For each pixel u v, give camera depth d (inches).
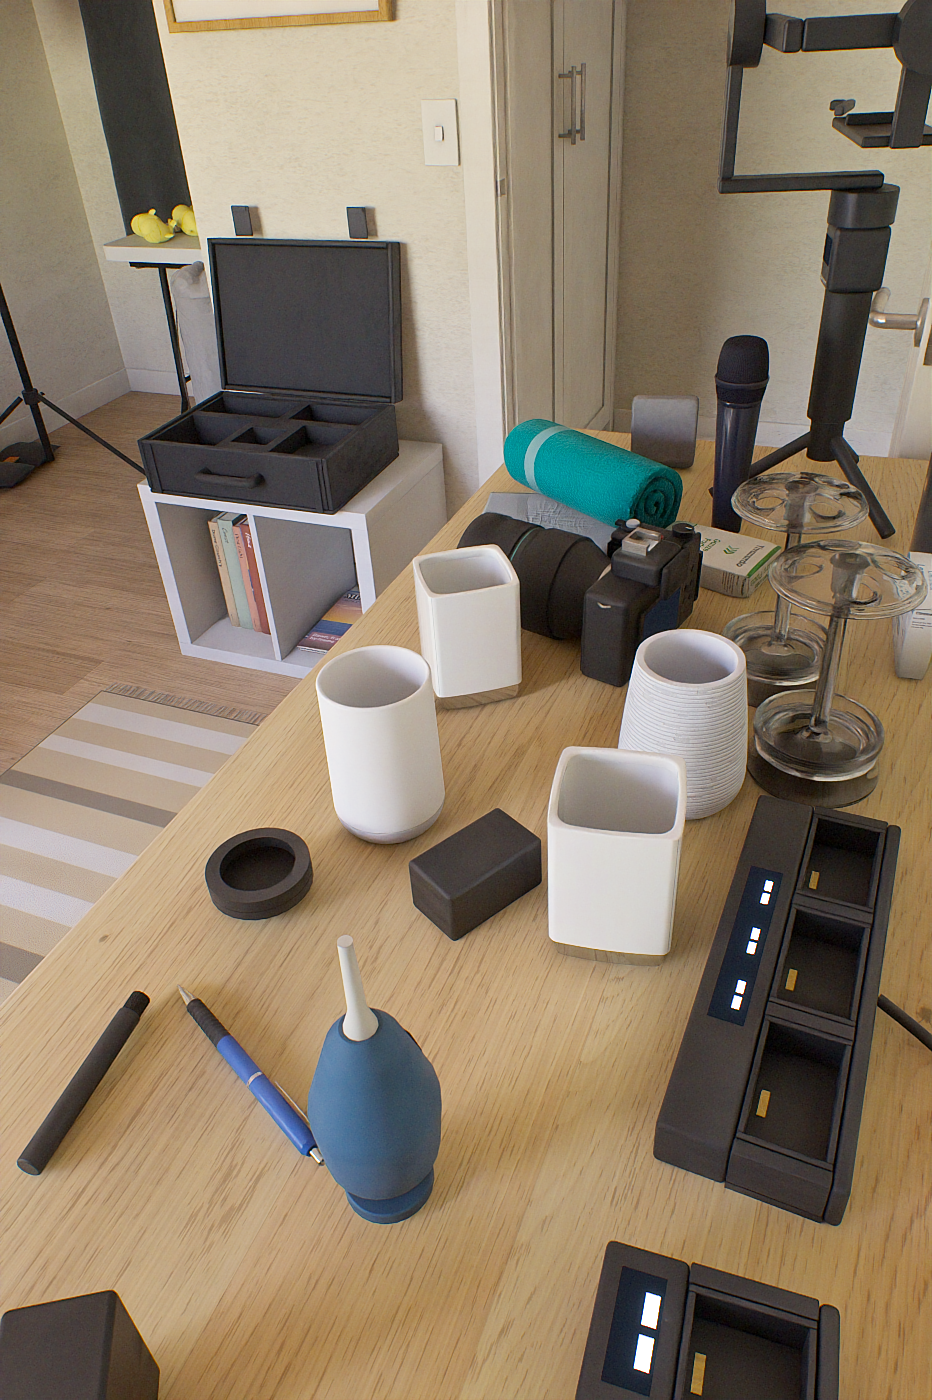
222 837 25.79
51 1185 18.36
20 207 141.43
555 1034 20.42
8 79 135.89
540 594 30.71
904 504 39.49
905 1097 18.87
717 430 35.83
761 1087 18.86
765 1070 19.15
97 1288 16.83
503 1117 18.98
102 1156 18.77
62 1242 17.49
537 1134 18.66
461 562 29.77
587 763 21.74
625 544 29.34
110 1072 20.25
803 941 21.64
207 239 87.36
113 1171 18.51
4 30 133.96
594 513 37.80
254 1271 16.92
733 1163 17.14
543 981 21.52
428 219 81.47
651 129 117.23
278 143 82.68
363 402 88.02
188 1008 21.10
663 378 133.15
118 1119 19.38
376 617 34.50
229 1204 17.89
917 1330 15.65
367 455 83.90
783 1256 16.66
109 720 89.58
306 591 95.78
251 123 82.60
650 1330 14.81
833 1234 16.91
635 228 123.99
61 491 133.97
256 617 97.34
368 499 82.66
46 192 145.15
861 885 22.86
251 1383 15.55
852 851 23.71
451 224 80.99
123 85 133.36
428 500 91.48
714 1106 17.71
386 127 78.66
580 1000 21.07
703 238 121.68
